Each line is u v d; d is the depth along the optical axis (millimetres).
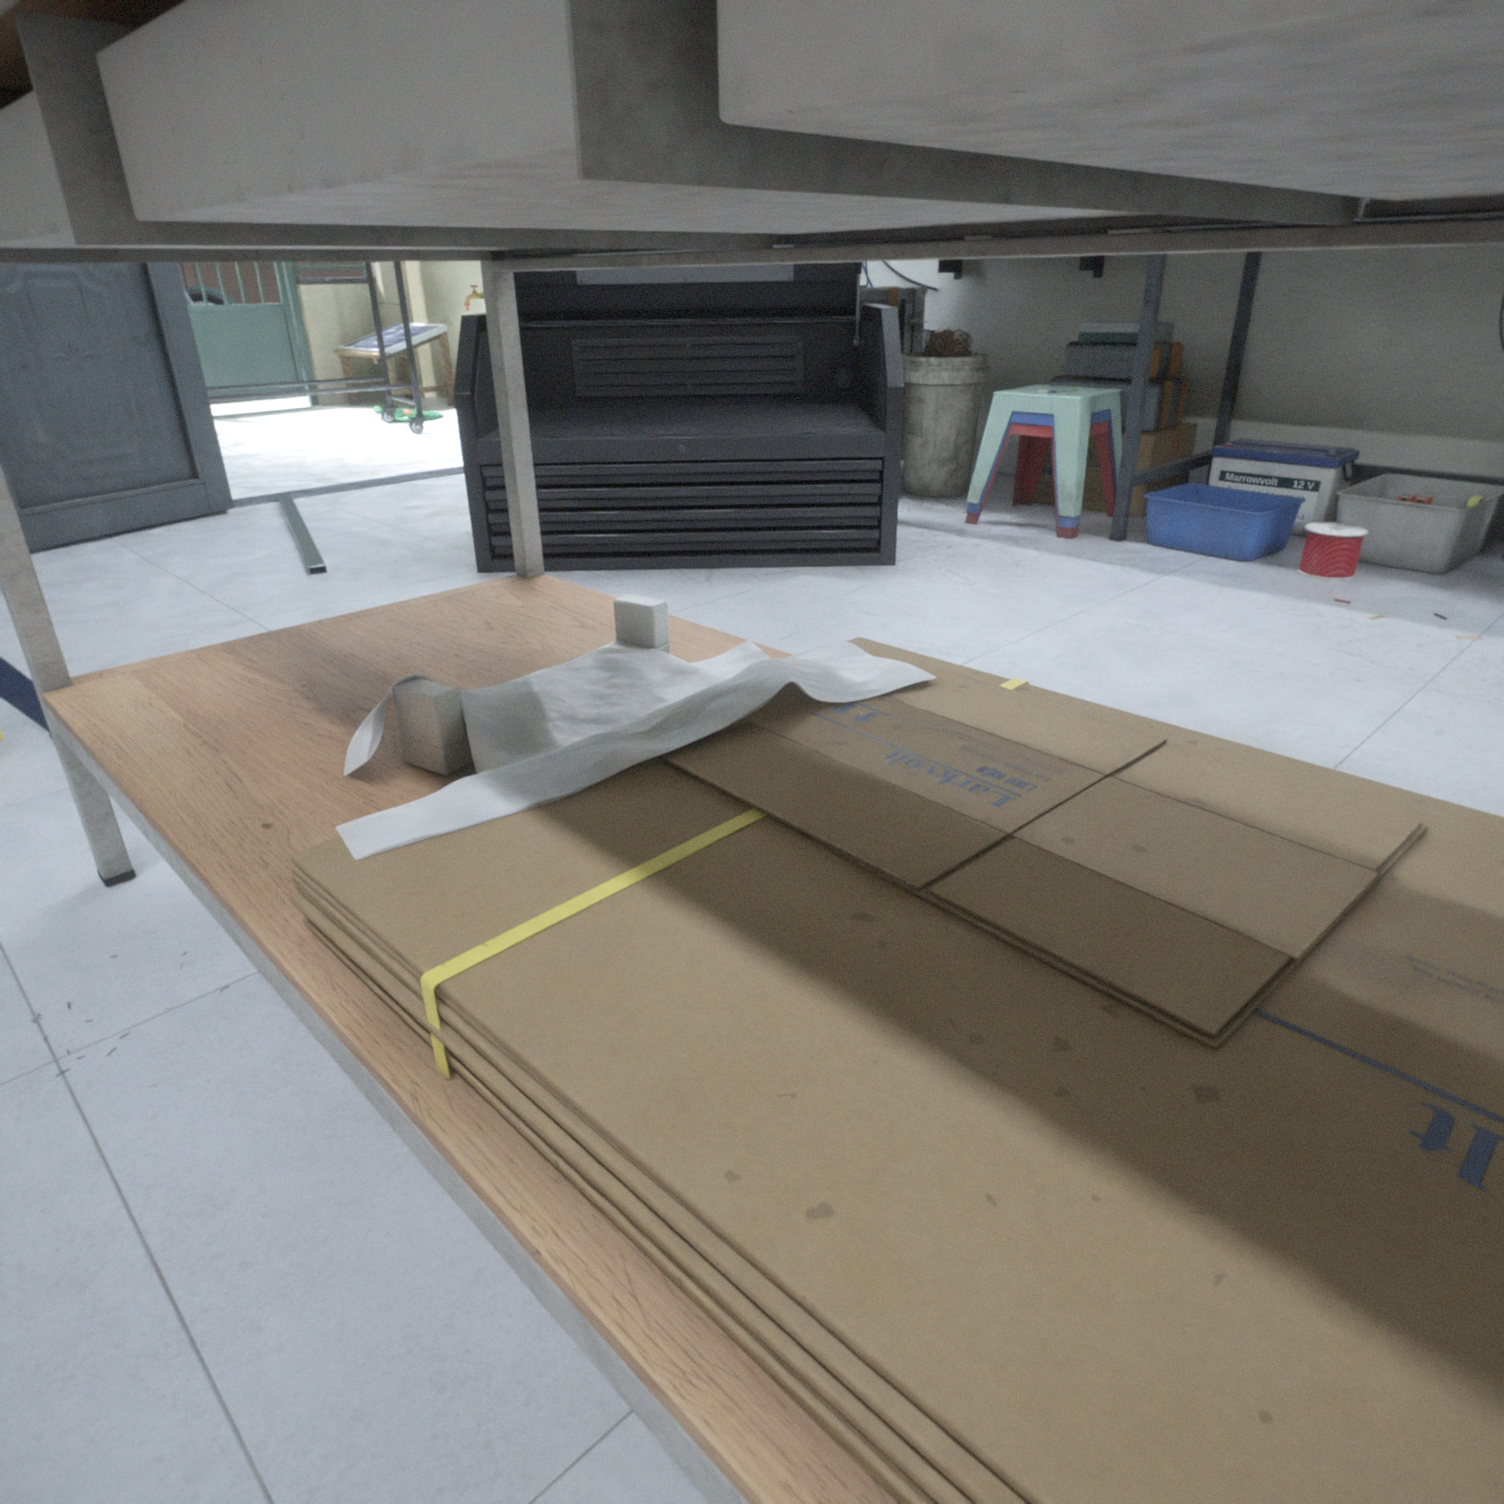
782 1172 391
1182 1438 300
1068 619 1962
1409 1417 304
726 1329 387
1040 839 603
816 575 2277
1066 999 482
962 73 198
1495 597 2049
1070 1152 398
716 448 2224
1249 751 726
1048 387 2681
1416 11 149
